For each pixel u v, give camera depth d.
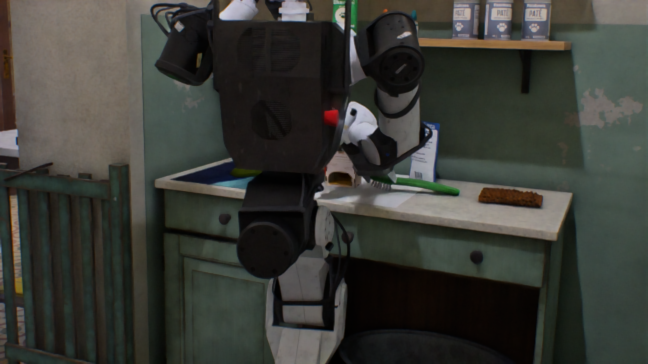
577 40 1.959
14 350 2.250
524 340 2.140
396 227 1.790
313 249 1.570
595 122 1.973
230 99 1.283
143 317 2.119
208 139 2.359
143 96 2.021
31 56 2.091
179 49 1.410
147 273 2.117
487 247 1.698
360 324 2.369
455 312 2.220
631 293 2.003
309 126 1.278
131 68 1.963
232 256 2.017
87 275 2.096
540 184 2.062
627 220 1.977
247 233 1.286
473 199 1.910
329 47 1.314
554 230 1.617
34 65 2.091
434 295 2.241
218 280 2.053
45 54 2.066
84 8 1.978
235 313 2.046
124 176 1.985
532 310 2.116
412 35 1.342
